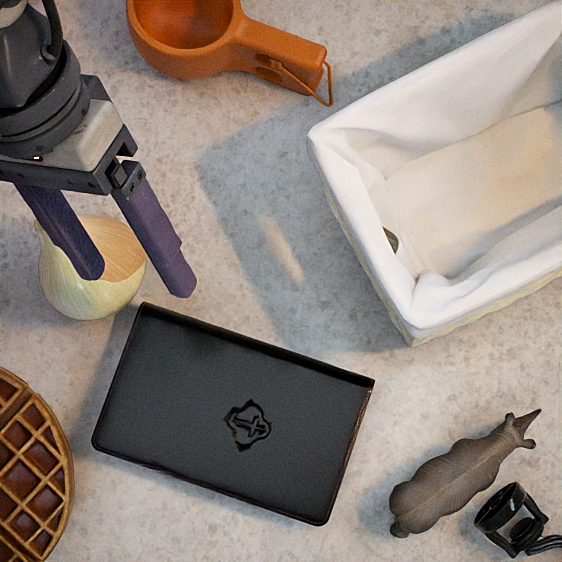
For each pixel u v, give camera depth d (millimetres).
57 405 1044
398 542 1024
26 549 1001
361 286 1058
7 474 993
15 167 814
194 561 1023
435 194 1057
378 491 1031
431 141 1002
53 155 783
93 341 1053
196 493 1032
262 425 1009
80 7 1100
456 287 921
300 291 1058
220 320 1055
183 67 1041
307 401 1012
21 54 734
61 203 873
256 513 1029
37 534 992
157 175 1075
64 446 985
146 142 1080
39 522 990
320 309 1055
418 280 990
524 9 1096
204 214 1069
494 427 1039
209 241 1065
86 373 1048
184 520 1028
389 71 1088
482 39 944
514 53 955
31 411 987
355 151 968
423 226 1052
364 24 1095
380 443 1037
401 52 1091
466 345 1050
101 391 1046
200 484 1002
